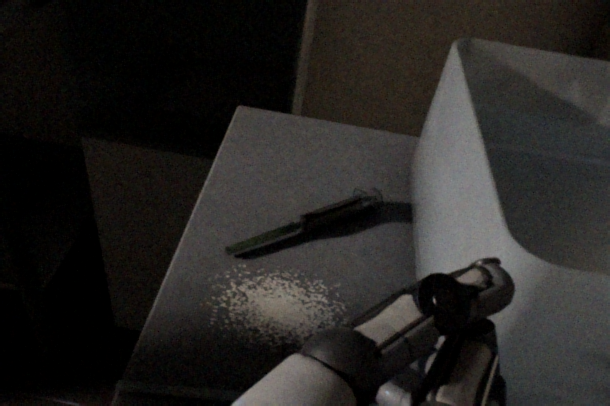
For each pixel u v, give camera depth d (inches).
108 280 47.41
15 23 29.48
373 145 19.17
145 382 11.11
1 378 46.77
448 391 5.18
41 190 48.62
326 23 43.55
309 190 16.72
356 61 45.40
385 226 15.85
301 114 49.67
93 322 52.29
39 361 48.44
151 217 41.22
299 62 30.82
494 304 5.87
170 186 38.76
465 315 5.58
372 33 43.57
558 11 40.43
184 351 11.79
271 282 13.63
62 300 53.82
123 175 38.68
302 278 13.86
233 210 15.56
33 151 53.19
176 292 13.01
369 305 13.45
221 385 11.27
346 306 13.33
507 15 41.14
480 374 5.68
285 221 15.47
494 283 5.92
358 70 45.92
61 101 52.50
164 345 11.84
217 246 14.37
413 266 14.71
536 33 41.75
